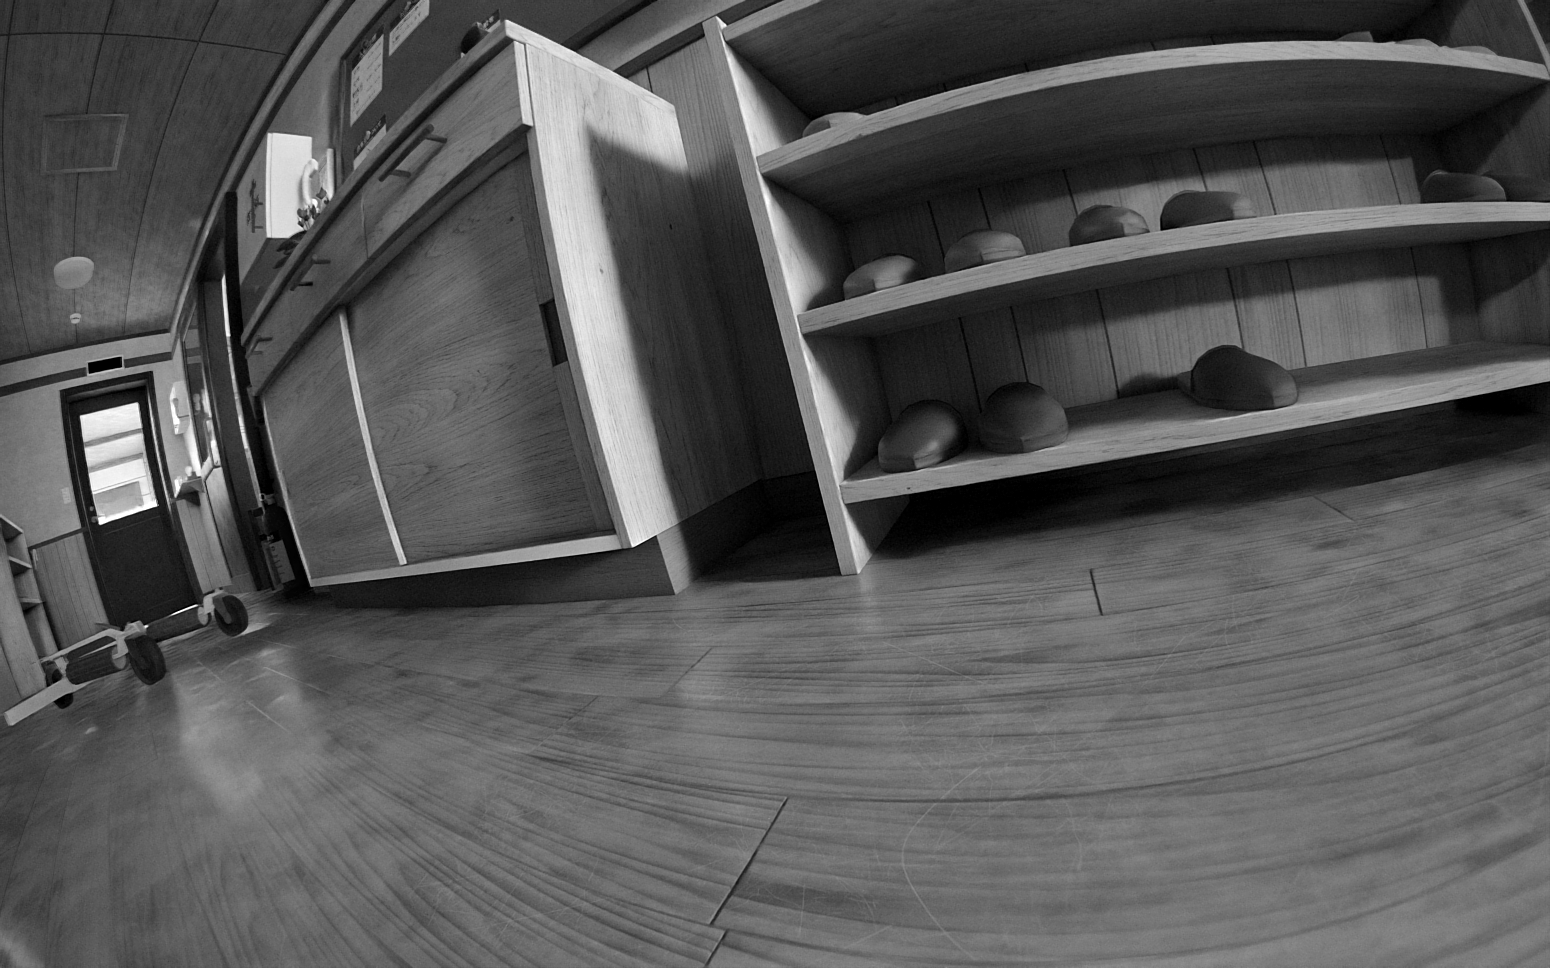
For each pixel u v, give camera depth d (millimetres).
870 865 208
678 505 703
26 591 1027
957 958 150
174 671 778
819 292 628
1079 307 708
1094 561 461
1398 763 137
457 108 535
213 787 297
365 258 661
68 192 822
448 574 850
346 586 1061
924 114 453
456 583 847
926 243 758
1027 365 754
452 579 849
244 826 246
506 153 555
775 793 274
